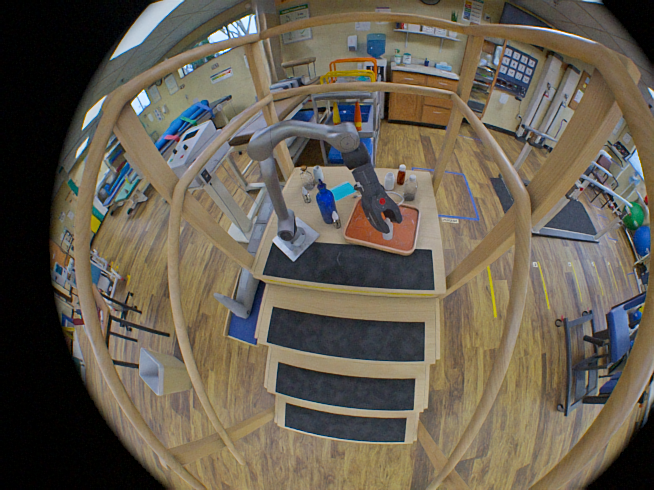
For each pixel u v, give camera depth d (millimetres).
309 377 722
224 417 665
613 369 542
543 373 862
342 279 687
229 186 1841
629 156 1242
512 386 860
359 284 679
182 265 1278
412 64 1985
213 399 724
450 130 722
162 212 1664
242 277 834
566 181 197
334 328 727
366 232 782
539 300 1194
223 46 239
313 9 1220
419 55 1893
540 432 564
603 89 66
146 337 797
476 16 1123
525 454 476
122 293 931
